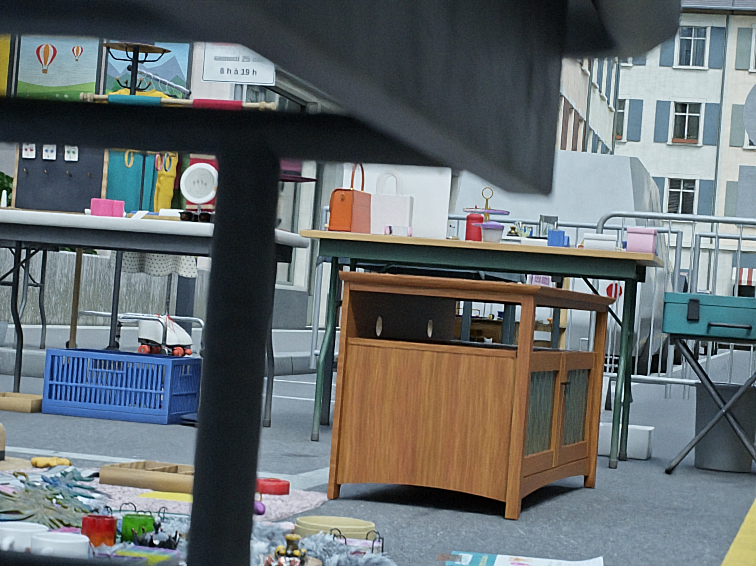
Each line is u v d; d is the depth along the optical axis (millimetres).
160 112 663
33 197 6846
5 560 672
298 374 11648
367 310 4461
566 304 4566
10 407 6410
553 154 659
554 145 660
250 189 652
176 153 666
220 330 652
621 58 700
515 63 552
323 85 371
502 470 4204
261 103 6811
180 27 741
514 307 7989
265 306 657
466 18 464
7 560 672
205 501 652
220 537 650
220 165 658
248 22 294
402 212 6329
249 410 653
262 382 659
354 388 4319
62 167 6824
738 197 11635
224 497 650
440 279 4224
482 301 5249
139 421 6356
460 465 4235
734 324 5763
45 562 669
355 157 648
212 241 659
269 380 6609
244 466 653
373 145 644
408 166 647
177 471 4384
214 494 650
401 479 4276
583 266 5910
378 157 646
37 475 4240
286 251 6669
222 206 654
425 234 6491
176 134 660
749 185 11623
